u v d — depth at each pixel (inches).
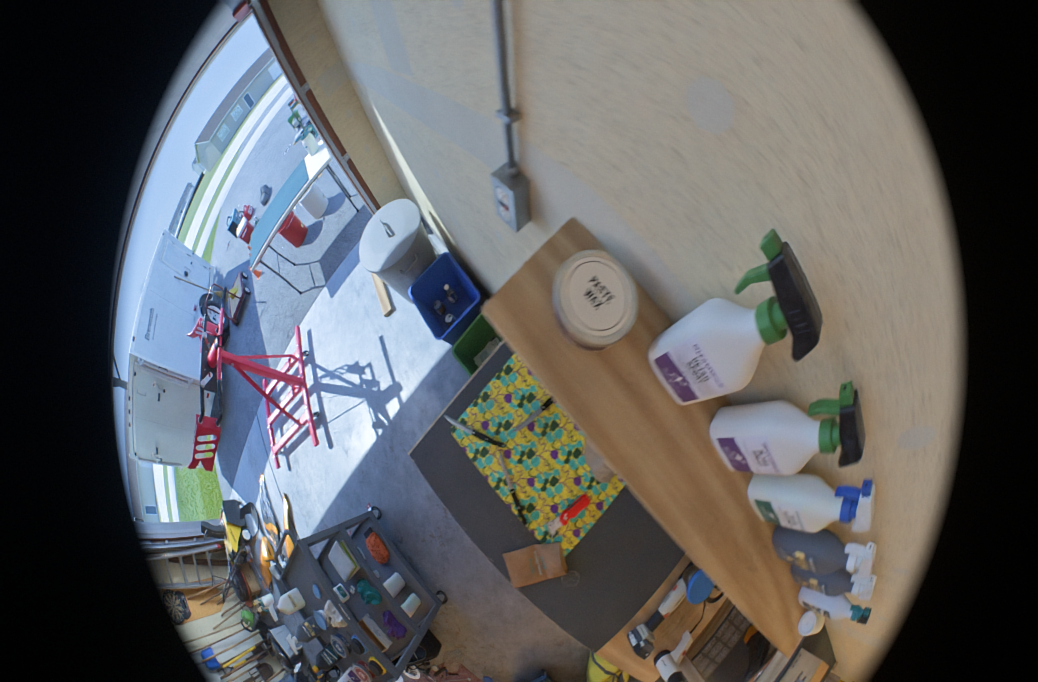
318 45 18.62
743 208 6.71
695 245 9.98
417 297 61.83
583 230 16.25
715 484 12.68
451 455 32.03
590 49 6.80
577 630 26.26
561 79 9.00
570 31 6.57
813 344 4.56
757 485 11.54
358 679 19.13
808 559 6.97
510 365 34.59
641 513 30.33
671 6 3.42
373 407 65.58
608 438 13.47
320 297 73.58
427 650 43.27
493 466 31.73
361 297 73.20
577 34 6.53
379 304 72.55
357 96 36.99
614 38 5.77
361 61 21.18
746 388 11.84
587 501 30.01
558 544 28.53
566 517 29.61
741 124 4.75
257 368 40.55
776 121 3.59
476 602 54.01
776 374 9.16
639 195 10.92
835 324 4.84
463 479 31.37
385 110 30.15
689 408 13.78
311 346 69.41
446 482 31.21
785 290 4.97
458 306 72.11
